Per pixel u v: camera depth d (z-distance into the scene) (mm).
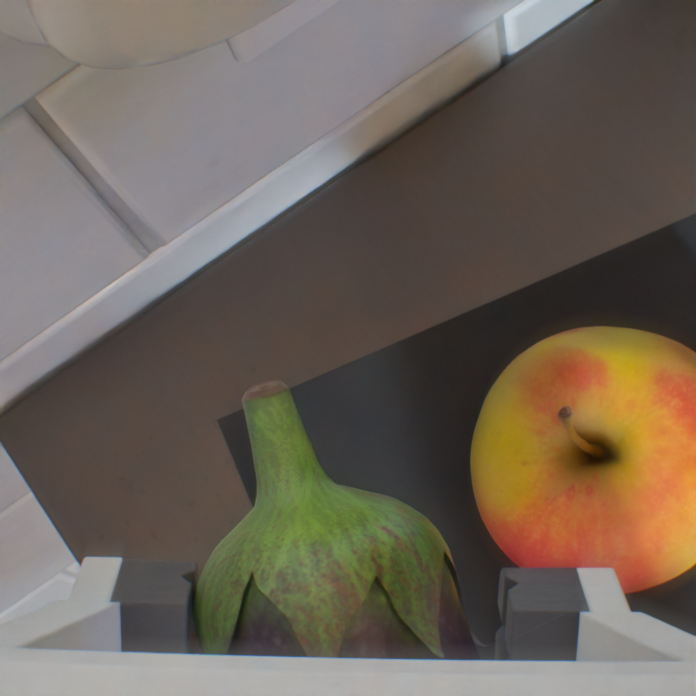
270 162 410
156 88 342
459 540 415
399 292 431
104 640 205
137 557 424
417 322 429
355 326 430
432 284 430
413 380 425
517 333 425
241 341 433
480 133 437
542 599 211
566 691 167
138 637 208
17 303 390
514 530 369
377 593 201
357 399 426
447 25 403
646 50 437
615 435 366
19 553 561
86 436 432
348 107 410
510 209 432
